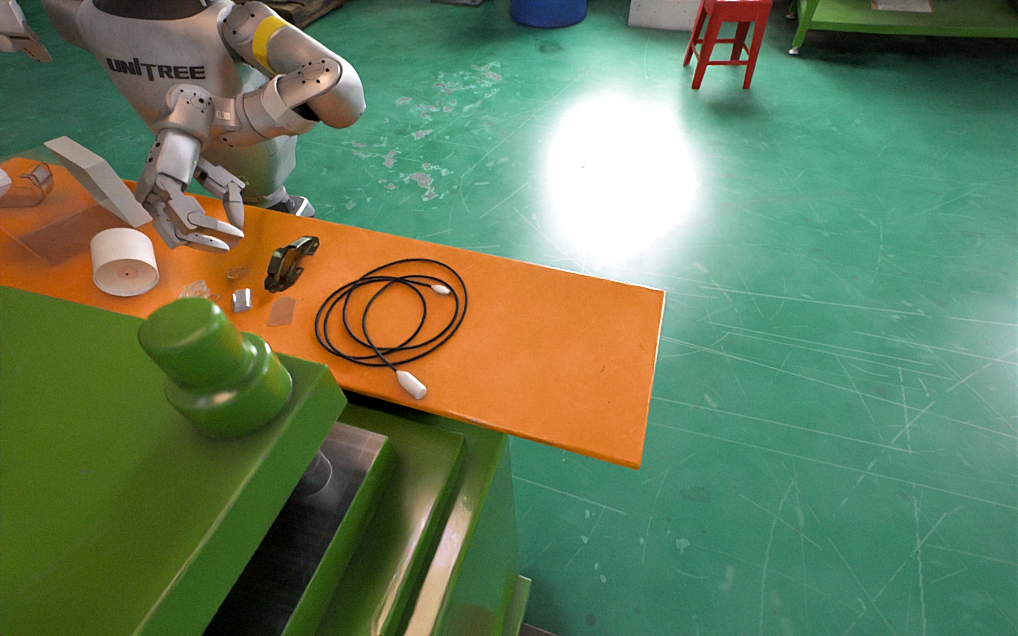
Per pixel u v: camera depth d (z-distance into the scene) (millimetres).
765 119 2705
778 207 2204
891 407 1552
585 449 514
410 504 537
